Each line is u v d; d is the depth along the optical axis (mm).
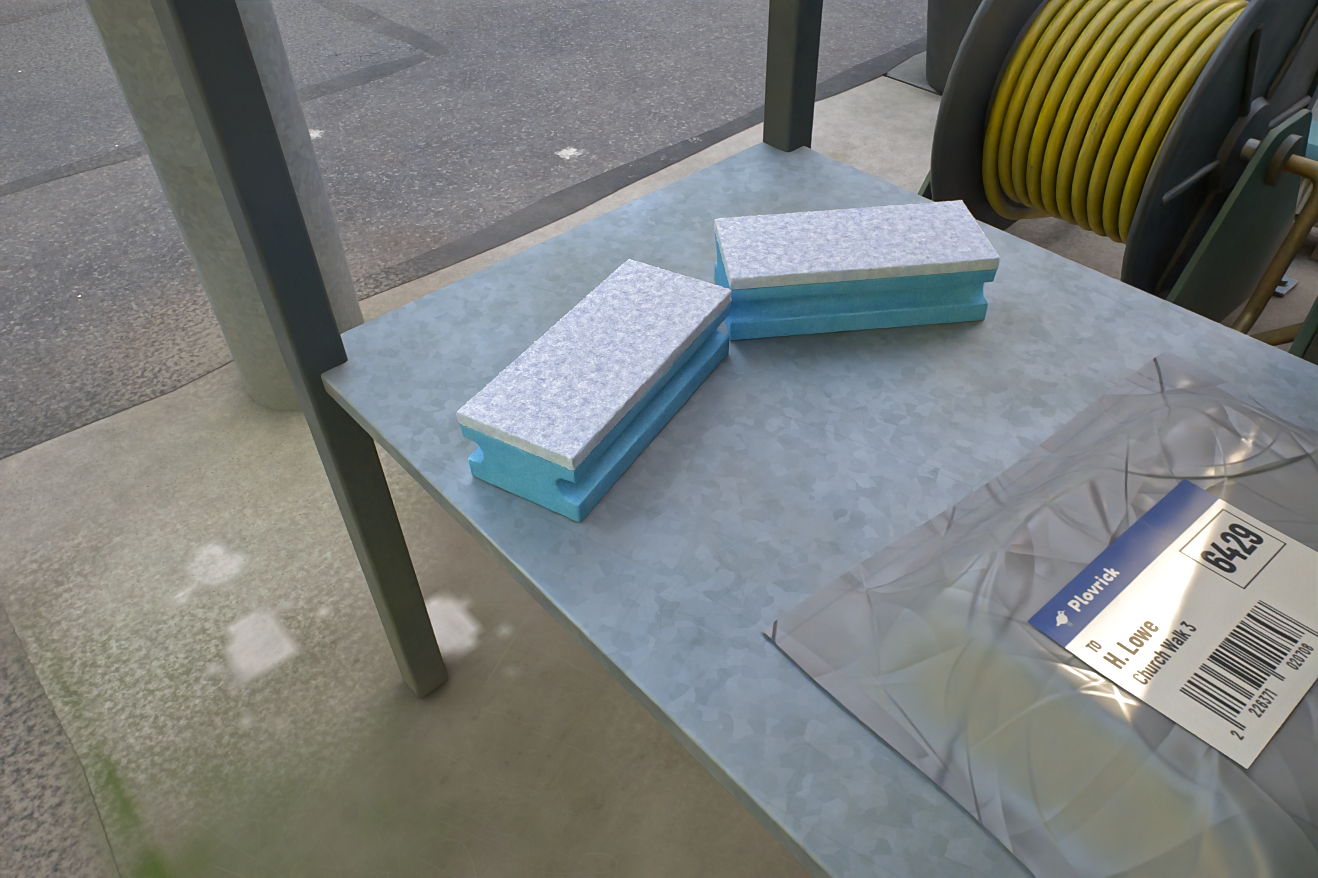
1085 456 470
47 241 1377
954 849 353
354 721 789
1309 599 382
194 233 940
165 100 836
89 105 1730
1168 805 328
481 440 477
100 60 1890
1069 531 410
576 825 718
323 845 712
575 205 1410
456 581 895
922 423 525
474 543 929
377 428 535
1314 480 435
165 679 824
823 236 586
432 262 1305
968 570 399
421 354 584
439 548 925
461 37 1929
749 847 703
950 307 584
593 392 482
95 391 1118
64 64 1880
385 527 673
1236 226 985
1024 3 1005
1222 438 454
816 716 395
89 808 738
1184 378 543
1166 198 909
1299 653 361
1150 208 894
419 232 1366
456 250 1326
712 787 738
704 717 396
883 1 2015
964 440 514
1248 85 910
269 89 876
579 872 693
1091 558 399
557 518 480
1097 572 392
